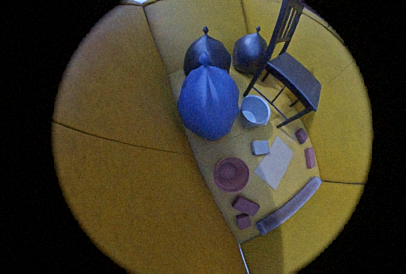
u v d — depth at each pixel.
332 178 0.455
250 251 0.384
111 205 0.052
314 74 0.436
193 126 0.515
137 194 0.103
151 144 0.213
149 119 0.247
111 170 0.077
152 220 0.097
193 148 0.752
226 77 0.414
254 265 0.229
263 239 0.457
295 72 0.407
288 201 0.614
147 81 0.300
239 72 0.943
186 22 0.583
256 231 0.557
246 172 0.552
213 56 0.554
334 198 0.288
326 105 0.446
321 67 0.336
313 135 0.691
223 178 0.683
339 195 0.257
